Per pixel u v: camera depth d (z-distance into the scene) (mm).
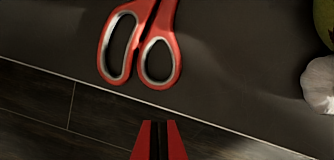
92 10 281
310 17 271
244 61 290
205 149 1313
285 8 270
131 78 302
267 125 311
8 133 1344
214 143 1300
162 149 88
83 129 1315
